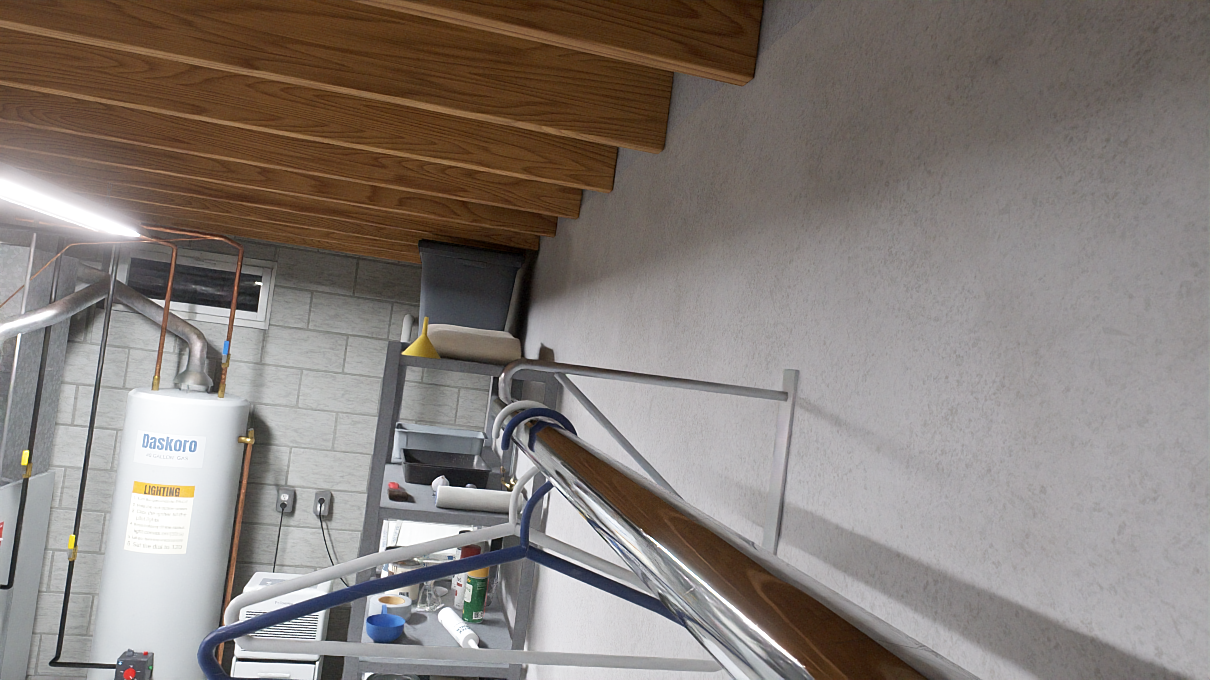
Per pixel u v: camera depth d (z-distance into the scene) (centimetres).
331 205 287.5
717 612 18.6
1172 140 43.9
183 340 393.7
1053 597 47.6
